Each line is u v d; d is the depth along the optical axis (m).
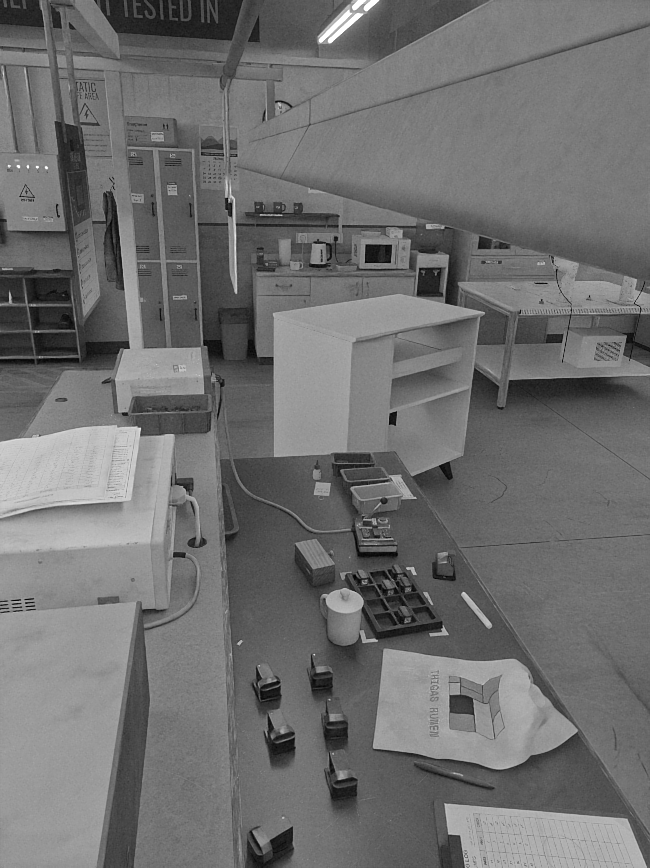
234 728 0.801
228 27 5.344
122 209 1.906
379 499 1.977
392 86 0.490
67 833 0.507
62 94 5.326
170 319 5.700
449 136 0.337
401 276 5.835
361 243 5.766
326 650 1.436
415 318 3.320
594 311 4.839
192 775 0.740
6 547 0.918
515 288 5.411
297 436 3.437
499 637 1.493
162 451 1.226
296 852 1.021
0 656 0.680
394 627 1.484
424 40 0.419
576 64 0.245
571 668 2.469
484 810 1.090
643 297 5.254
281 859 1.010
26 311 5.893
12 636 0.708
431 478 3.918
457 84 0.365
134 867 0.645
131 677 0.660
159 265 5.514
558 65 0.259
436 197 0.313
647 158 0.180
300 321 3.194
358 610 1.419
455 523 3.434
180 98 5.479
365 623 1.523
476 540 3.285
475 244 5.922
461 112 0.337
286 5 5.359
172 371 1.763
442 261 6.022
